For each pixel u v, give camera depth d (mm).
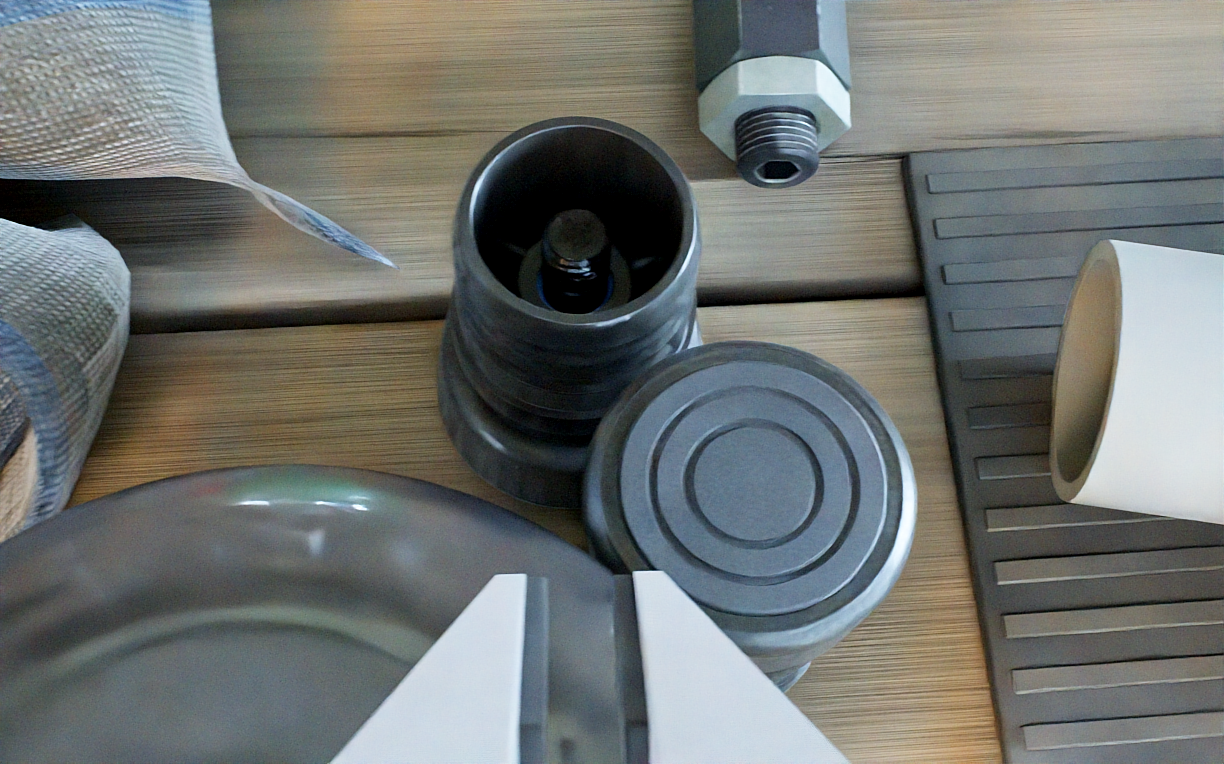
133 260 318
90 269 286
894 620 297
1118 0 347
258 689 191
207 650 191
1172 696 290
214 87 314
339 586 194
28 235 285
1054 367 311
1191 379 269
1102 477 277
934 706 292
